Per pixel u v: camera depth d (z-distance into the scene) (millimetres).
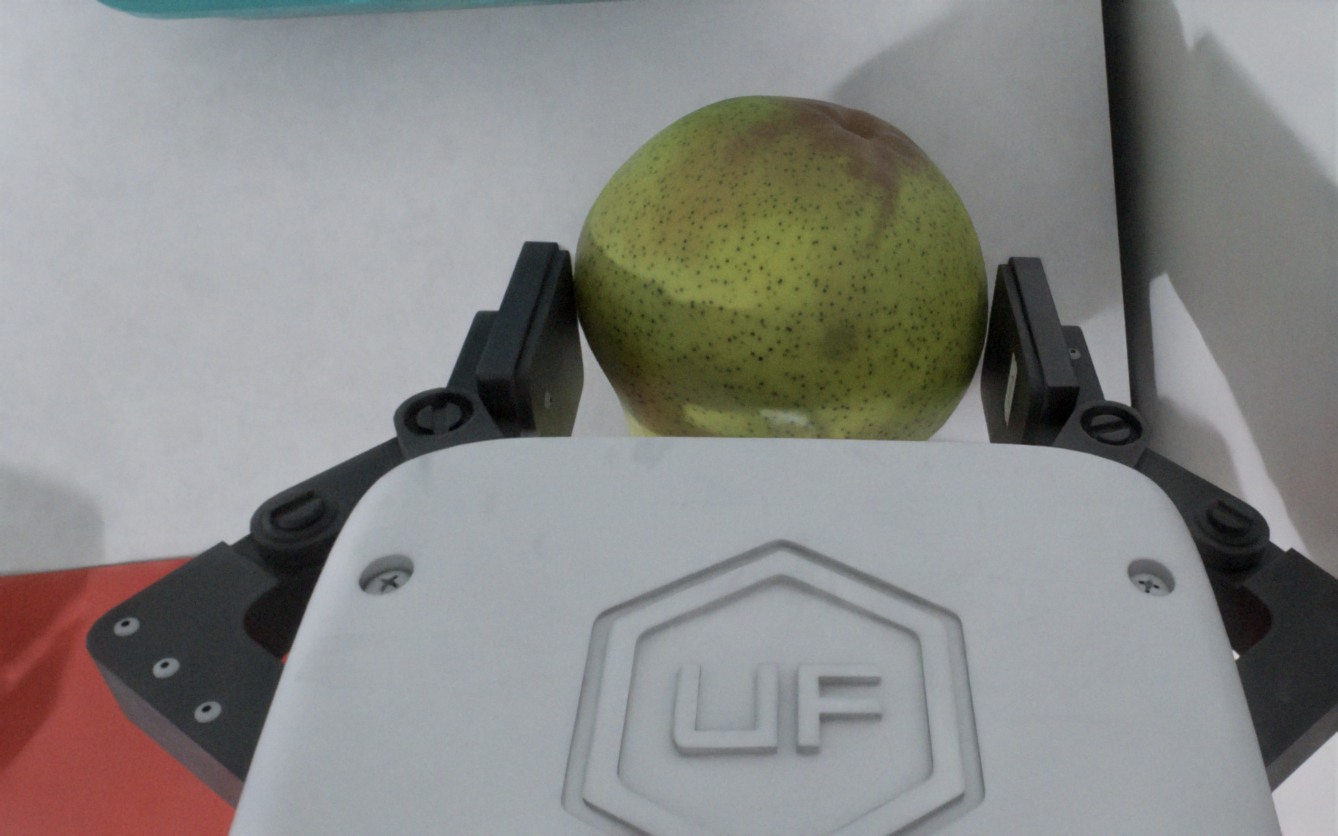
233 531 241
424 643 111
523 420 169
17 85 234
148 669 131
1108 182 257
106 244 237
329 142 240
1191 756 108
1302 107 181
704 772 102
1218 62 212
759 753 104
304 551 145
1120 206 280
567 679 108
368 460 158
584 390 247
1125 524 132
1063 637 117
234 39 238
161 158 237
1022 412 179
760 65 249
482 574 118
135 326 238
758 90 249
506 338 169
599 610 114
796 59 249
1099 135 257
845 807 100
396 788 99
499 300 245
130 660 131
